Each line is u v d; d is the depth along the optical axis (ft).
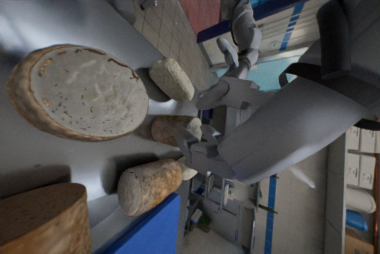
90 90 0.201
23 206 0.251
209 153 0.312
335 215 4.223
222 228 6.826
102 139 0.235
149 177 0.470
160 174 0.522
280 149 0.171
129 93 0.266
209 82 9.050
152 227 0.692
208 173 0.302
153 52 0.645
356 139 4.001
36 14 0.296
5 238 0.185
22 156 0.294
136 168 0.480
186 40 5.586
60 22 0.333
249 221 6.157
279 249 5.374
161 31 4.081
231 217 6.630
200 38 6.367
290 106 0.176
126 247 0.542
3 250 0.176
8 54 0.266
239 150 0.215
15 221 0.216
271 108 0.192
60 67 0.168
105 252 0.492
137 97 0.285
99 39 0.418
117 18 0.466
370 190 4.215
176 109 0.891
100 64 0.211
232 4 0.961
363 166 3.831
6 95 0.268
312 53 0.167
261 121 0.194
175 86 0.624
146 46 0.601
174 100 0.858
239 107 0.314
